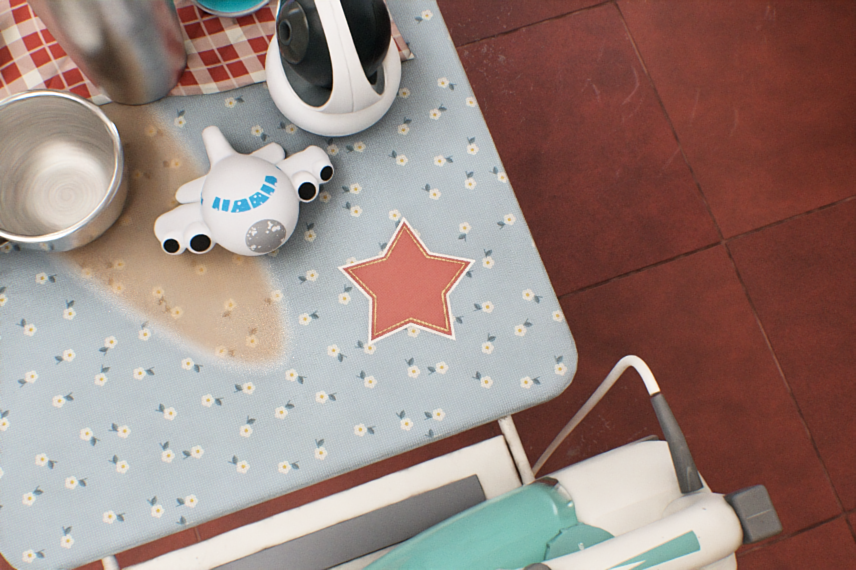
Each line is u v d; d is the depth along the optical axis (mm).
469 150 678
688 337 1541
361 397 633
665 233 1581
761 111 1640
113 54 594
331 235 659
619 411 1508
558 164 1603
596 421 1503
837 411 1521
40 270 645
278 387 633
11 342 633
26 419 622
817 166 1620
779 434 1509
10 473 613
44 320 637
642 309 1549
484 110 1621
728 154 1619
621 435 1499
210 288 647
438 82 689
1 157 644
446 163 675
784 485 1490
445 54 695
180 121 675
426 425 631
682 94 1642
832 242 1589
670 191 1599
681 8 1682
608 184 1598
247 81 680
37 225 650
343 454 624
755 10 1687
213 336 639
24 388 626
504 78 1636
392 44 649
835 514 1483
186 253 652
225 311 644
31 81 676
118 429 622
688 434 1504
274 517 623
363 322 645
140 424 624
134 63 612
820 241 1588
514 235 664
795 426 1513
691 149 1619
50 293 642
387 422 630
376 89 609
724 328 1546
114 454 619
